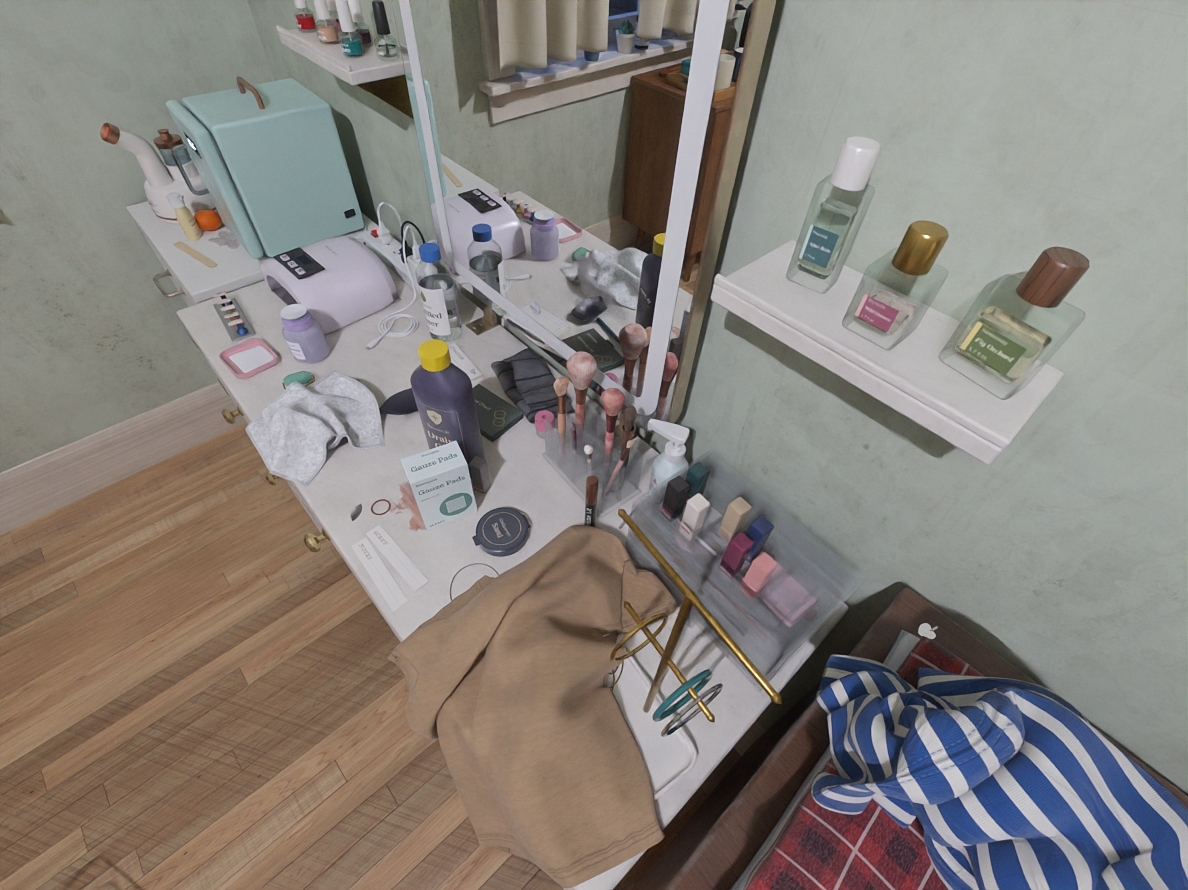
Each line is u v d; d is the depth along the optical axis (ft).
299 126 3.510
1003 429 1.267
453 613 2.205
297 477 2.688
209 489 5.568
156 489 5.543
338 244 3.517
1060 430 1.492
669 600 2.319
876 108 1.438
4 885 3.547
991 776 1.120
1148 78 1.070
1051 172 1.244
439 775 4.037
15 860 3.631
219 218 4.098
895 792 1.124
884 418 1.877
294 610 4.793
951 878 1.205
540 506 2.645
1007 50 1.199
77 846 3.689
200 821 3.803
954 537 1.905
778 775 1.631
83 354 4.793
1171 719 1.658
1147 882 0.974
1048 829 1.075
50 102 3.805
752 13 1.347
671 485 2.020
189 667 4.454
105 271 4.558
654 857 3.773
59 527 5.224
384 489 2.673
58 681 4.347
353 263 3.423
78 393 4.939
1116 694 1.749
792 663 2.207
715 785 4.064
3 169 3.840
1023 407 1.318
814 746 1.685
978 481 1.739
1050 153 1.230
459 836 3.806
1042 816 1.065
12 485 4.973
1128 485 1.437
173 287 4.956
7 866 3.610
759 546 1.969
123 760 4.019
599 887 1.730
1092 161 1.186
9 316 4.316
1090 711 1.847
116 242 4.495
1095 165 1.186
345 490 2.660
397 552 2.452
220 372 3.151
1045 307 1.185
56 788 3.894
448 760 2.122
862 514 2.163
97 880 3.580
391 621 2.256
